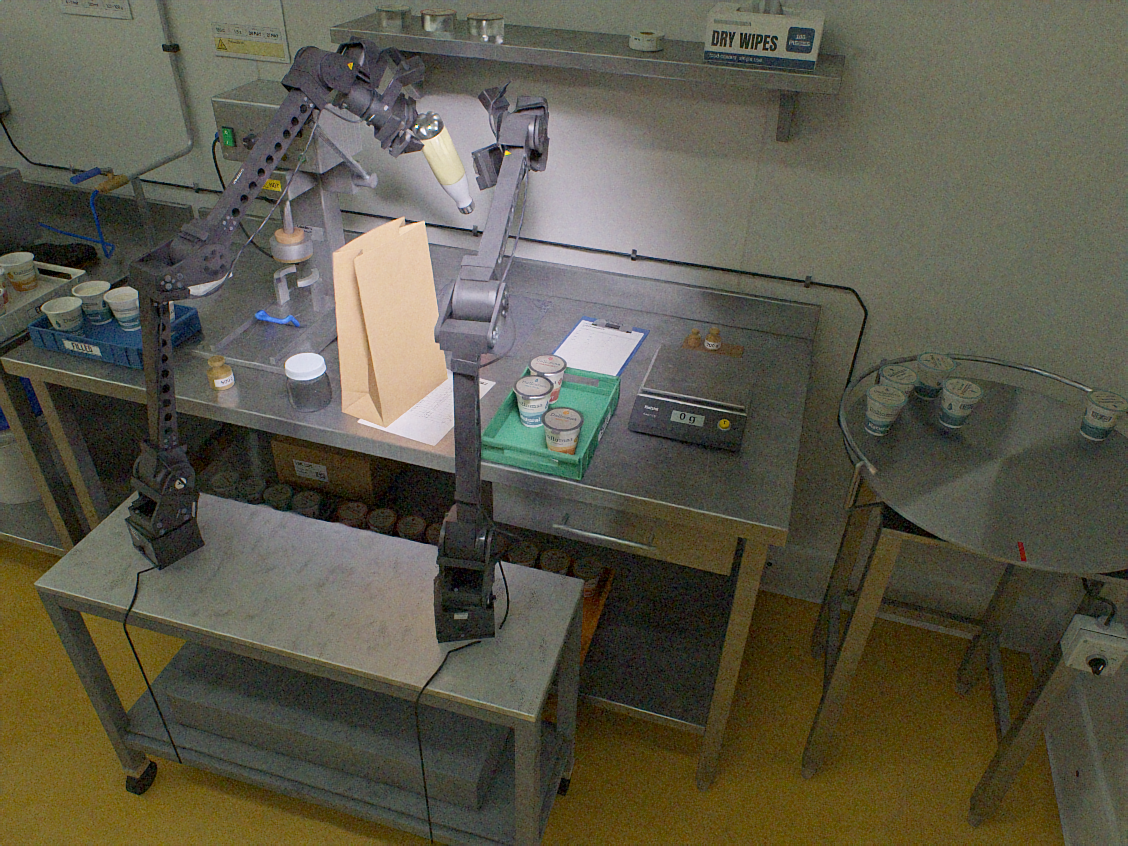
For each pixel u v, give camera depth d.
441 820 1.573
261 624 1.395
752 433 1.565
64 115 2.217
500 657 1.355
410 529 2.069
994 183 1.643
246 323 1.792
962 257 1.739
